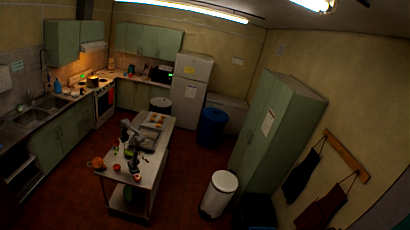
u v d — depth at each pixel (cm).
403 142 66.3
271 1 134.4
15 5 128.9
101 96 301.8
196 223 208.1
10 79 146.5
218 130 346.9
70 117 235.5
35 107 194.1
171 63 410.8
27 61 174.7
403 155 64.6
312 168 148.6
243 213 184.9
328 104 145.8
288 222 156.4
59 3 198.1
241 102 412.1
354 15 82.9
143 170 163.1
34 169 181.6
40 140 175.0
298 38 222.6
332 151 128.1
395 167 68.0
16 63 157.0
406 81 68.7
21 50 159.7
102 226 170.0
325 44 160.2
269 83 203.3
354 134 107.8
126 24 341.9
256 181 196.0
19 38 151.2
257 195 195.7
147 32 349.3
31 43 173.2
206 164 319.3
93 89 289.1
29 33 164.5
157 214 207.4
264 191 204.5
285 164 182.2
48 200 169.8
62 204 173.9
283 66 260.9
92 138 302.1
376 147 85.5
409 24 51.7
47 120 180.6
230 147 384.4
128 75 388.9
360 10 71.5
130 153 172.4
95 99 291.5
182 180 272.2
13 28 137.7
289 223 154.2
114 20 366.9
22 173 173.0
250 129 237.3
